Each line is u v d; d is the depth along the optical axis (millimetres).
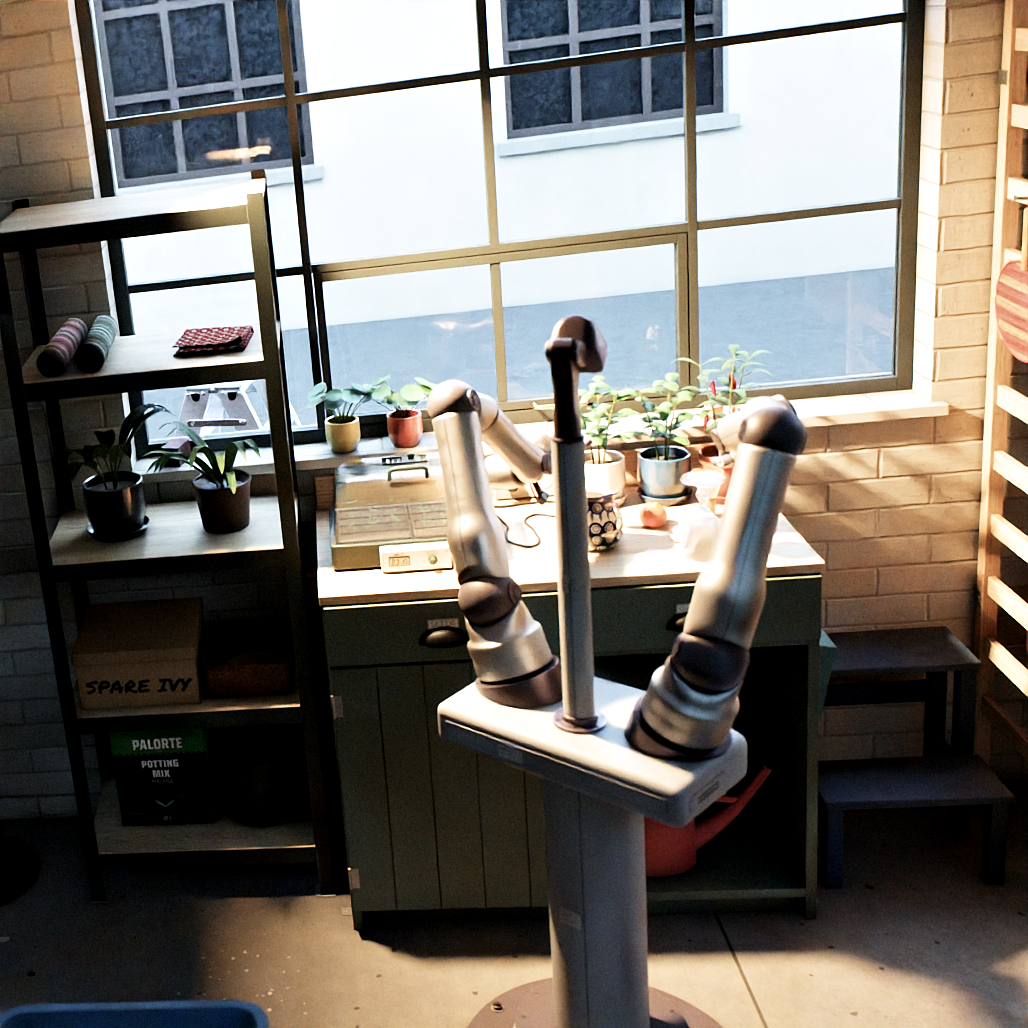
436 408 2688
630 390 3147
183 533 3340
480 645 2599
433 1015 2995
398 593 3005
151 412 3344
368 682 3072
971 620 3369
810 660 2922
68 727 3397
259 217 2945
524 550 3110
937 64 3034
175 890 3542
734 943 3070
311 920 3353
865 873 3226
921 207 3181
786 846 3200
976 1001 2813
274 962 3229
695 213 3277
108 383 3113
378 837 3187
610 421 3249
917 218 3203
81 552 3319
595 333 2302
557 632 2968
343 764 3143
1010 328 3006
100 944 3382
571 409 2297
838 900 3153
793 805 3118
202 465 3272
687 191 3266
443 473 2679
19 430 3178
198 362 3095
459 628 3000
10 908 3571
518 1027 2732
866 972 2931
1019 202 3068
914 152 3161
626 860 2500
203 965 3255
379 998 3068
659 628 2931
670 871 3183
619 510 3033
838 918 3097
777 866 3168
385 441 3517
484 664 2599
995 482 3216
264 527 3302
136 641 3392
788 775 3134
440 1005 3020
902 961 2946
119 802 3580
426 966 3143
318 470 3506
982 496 3254
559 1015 2675
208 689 3375
